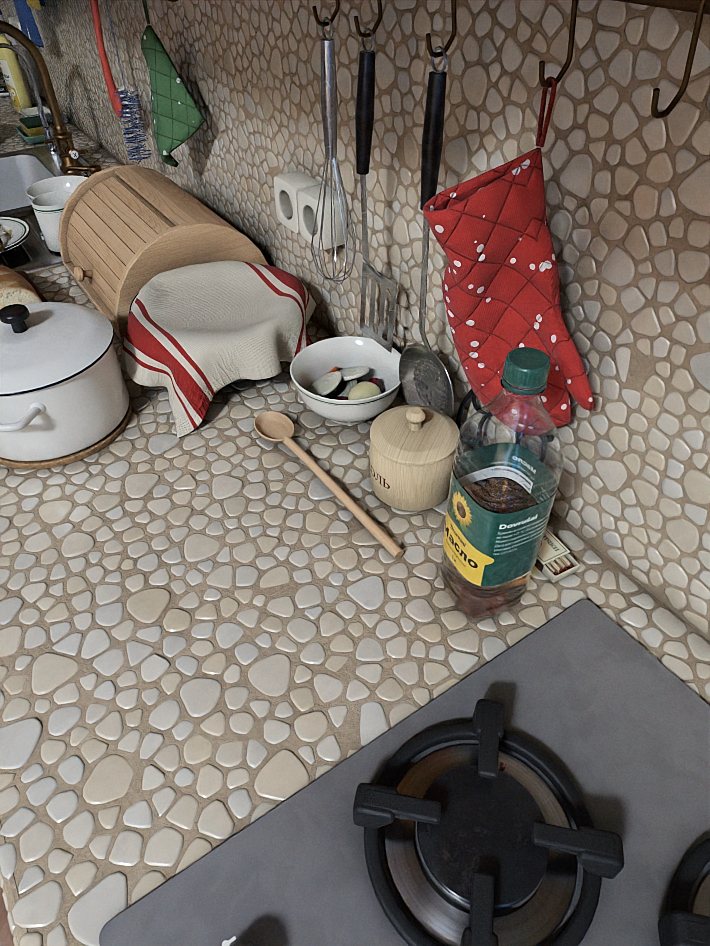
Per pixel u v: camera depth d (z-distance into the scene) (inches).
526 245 21.03
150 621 25.51
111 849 19.64
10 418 29.78
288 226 36.90
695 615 24.77
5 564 27.70
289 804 20.23
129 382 37.41
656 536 24.83
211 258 40.51
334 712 22.71
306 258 40.07
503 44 21.97
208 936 17.75
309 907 18.23
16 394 28.70
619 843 17.89
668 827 19.66
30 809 20.48
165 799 20.63
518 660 23.82
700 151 17.90
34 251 50.65
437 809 18.51
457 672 23.80
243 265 38.47
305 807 20.16
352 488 30.95
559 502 28.86
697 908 18.03
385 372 35.36
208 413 35.23
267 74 35.34
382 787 19.01
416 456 27.47
